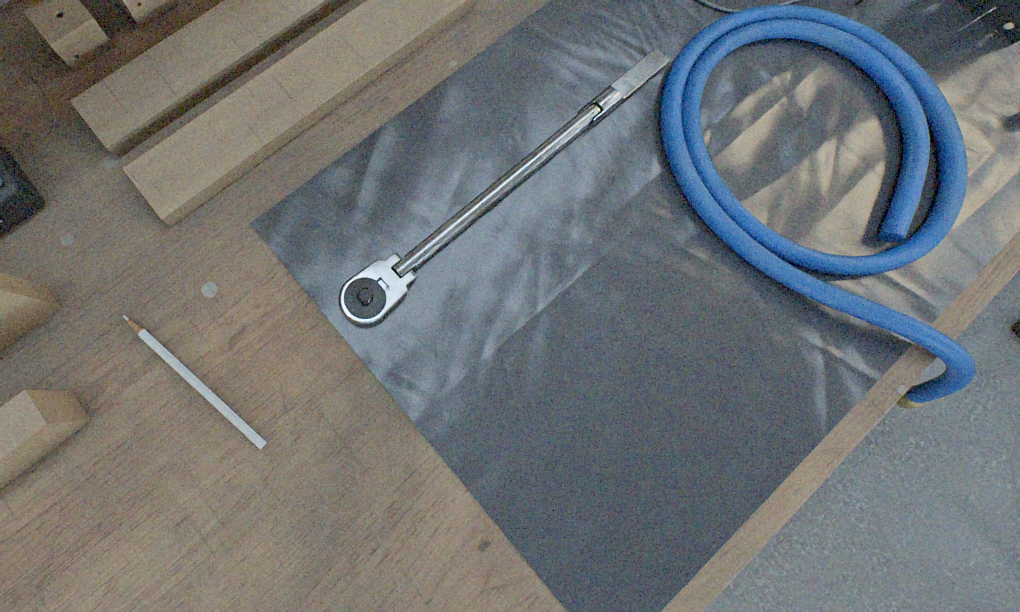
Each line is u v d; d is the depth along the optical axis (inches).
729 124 18.94
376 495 15.79
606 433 16.23
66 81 19.32
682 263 17.62
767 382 16.64
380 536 15.51
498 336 16.97
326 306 17.19
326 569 15.28
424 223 17.93
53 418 14.47
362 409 16.42
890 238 17.59
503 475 15.91
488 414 16.35
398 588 15.16
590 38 19.83
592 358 16.81
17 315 15.83
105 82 18.34
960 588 46.09
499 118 18.96
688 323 17.11
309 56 18.64
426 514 15.67
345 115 19.02
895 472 48.49
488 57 19.60
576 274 17.50
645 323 17.10
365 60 18.61
